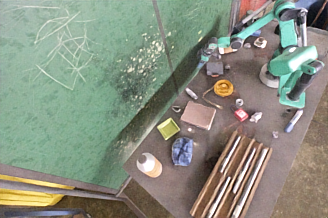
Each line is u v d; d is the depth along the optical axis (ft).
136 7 2.274
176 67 3.796
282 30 2.205
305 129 2.476
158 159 2.660
